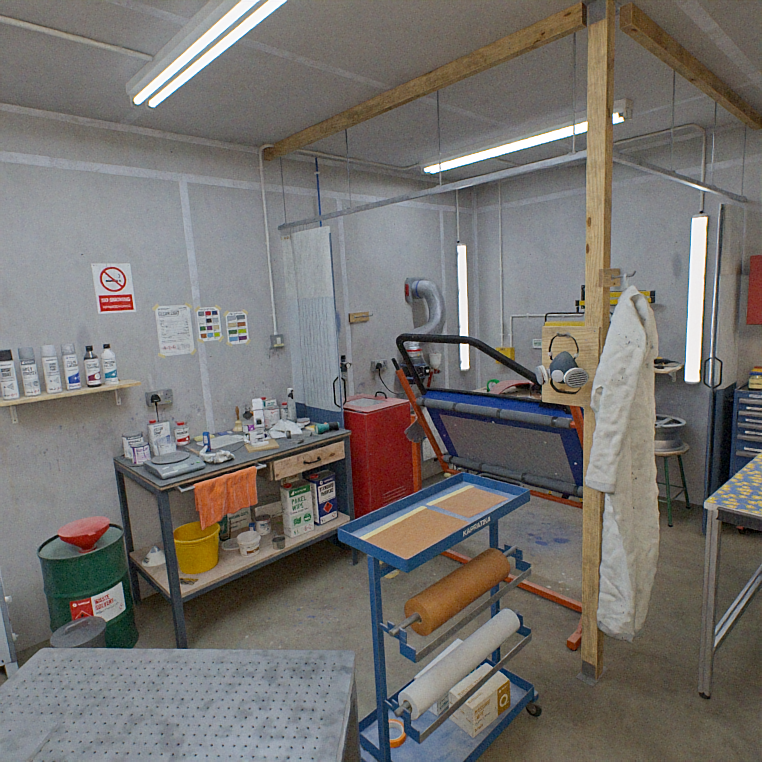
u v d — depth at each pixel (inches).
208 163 124.15
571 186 168.50
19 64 81.67
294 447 114.69
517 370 101.12
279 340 139.73
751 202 135.02
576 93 107.59
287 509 120.31
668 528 141.64
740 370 142.43
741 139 134.53
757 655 92.72
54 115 101.93
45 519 106.57
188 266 122.83
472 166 166.43
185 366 124.31
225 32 72.01
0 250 97.79
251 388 137.14
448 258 188.77
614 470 74.16
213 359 129.09
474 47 84.56
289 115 111.03
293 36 77.75
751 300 129.79
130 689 50.42
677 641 97.44
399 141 134.55
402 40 80.87
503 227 188.80
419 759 70.71
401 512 75.08
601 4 71.91
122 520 116.72
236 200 129.87
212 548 108.34
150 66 82.83
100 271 109.78
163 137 116.48
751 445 128.97
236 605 116.98
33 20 69.64
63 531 95.44
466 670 70.67
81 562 95.09
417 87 95.14
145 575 110.19
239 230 131.10
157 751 43.22
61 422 107.14
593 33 73.34
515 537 141.41
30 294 101.63
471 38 81.47
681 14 77.69
